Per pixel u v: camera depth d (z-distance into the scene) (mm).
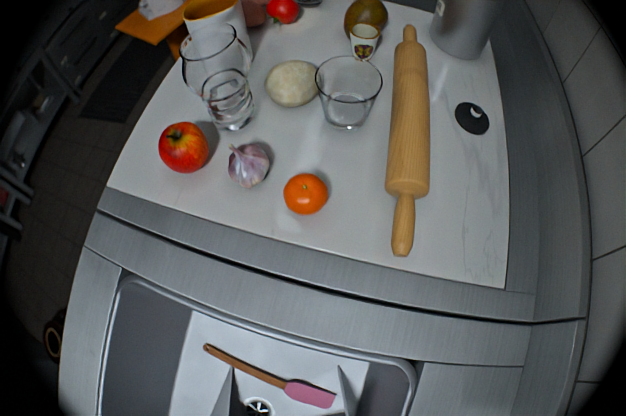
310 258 361
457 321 327
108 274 348
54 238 1279
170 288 345
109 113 1601
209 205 387
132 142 431
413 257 359
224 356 532
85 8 1341
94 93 1696
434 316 331
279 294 345
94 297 334
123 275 359
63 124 1613
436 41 500
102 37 1662
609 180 234
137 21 778
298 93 414
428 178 350
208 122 438
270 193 393
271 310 338
